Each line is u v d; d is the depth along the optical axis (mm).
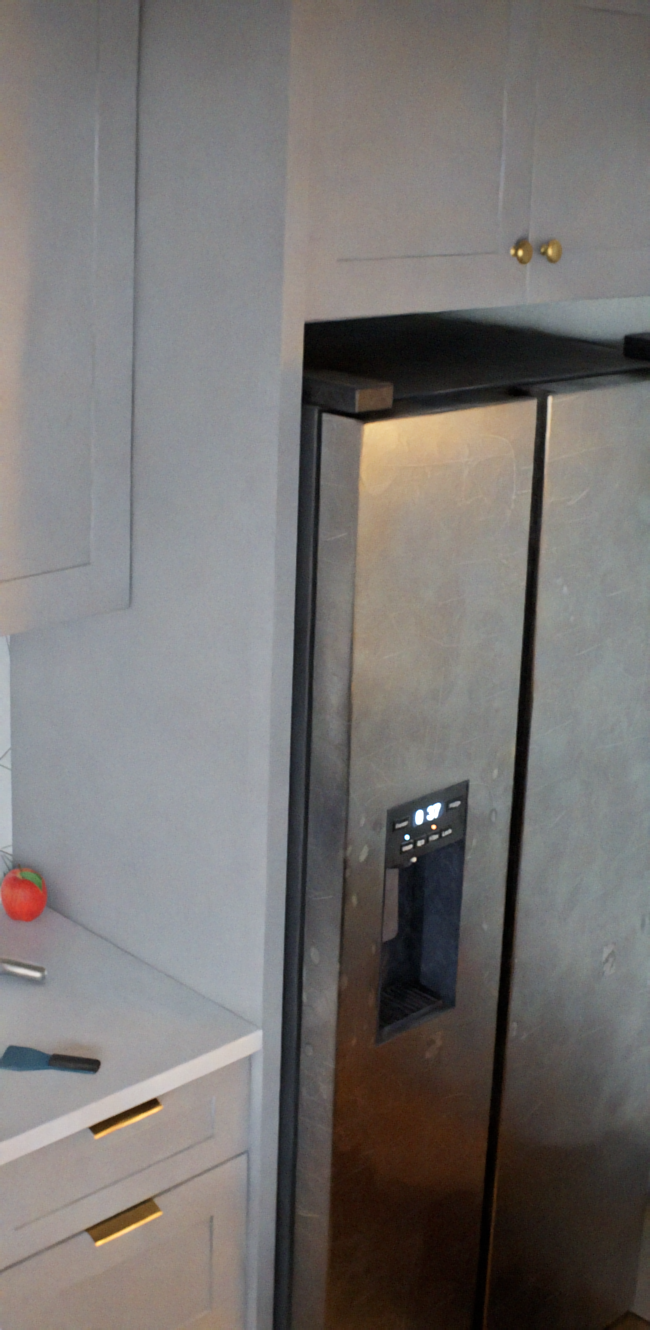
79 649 2911
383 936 2834
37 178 2504
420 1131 2895
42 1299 2546
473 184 2712
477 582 2702
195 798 2760
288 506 2539
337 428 2487
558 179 2843
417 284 2661
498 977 2957
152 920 2889
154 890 2872
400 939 2922
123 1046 2664
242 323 2518
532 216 2816
